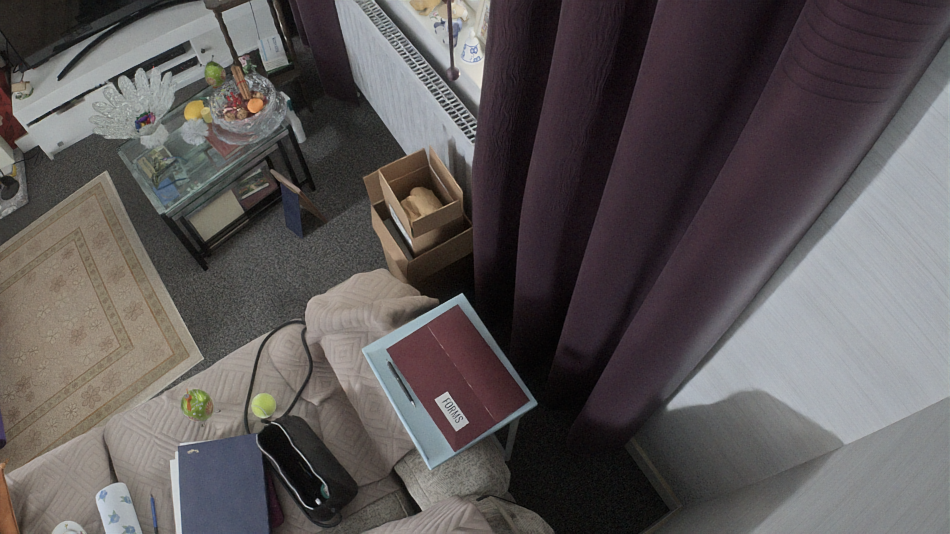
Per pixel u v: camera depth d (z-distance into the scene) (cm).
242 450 143.4
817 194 61.7
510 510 95.9
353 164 253.7
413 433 130.5
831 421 93.6
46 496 138.6
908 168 60.4
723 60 64.1
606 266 106.4
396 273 203.2
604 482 188.0
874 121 51.4
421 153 171.3
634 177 84.2
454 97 168.9
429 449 129.4
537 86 111.9
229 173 204.3
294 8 260.7
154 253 233.0
